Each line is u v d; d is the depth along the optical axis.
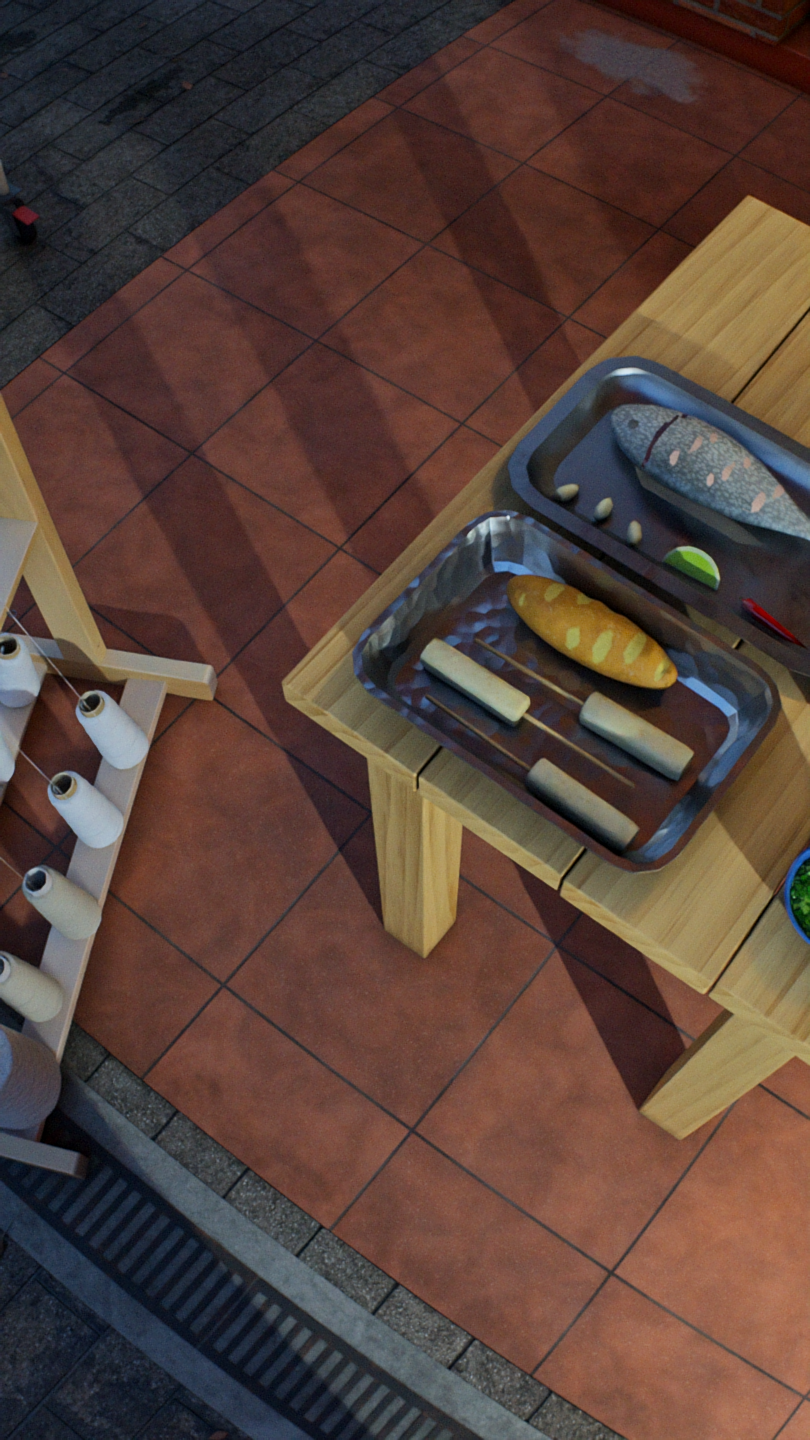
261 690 1.903
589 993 1.689
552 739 1.020
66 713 1.888
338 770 1.843
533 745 1.018
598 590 1.053
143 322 2.253
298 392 2.167
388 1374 1.455
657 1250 1.527
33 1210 1.549
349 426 2.131
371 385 2.173
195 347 2.221
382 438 2.118
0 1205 1.552
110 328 2.248
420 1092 1.630
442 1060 1.649
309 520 2.043
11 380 2.200
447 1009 1.681
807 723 1.026
